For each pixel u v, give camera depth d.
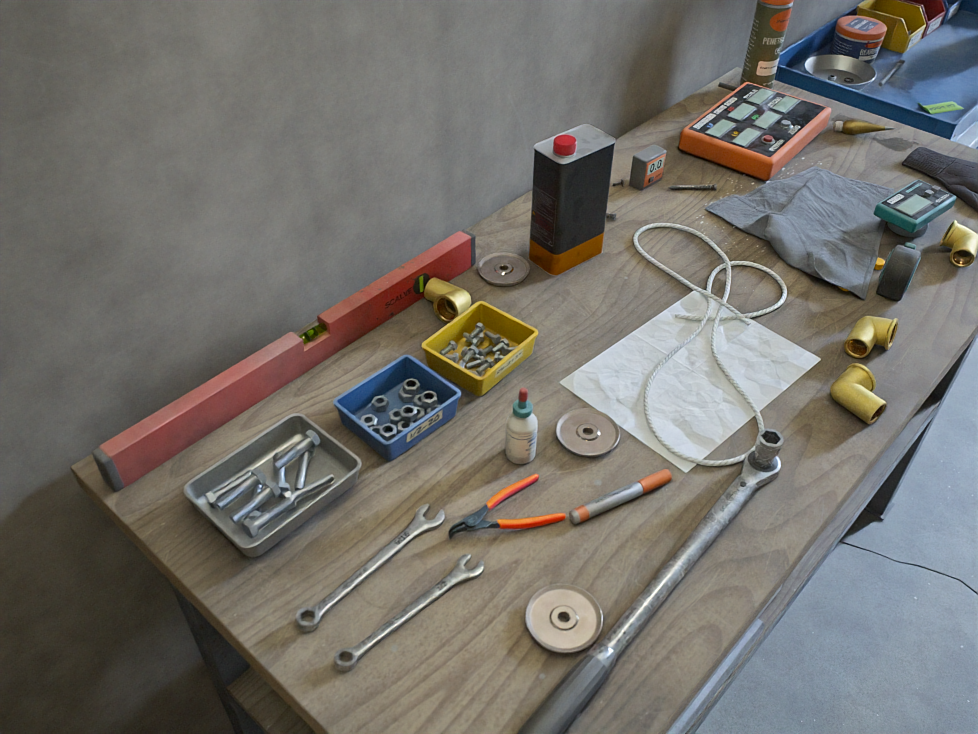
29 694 1.188
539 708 0.801
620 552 0.956
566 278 1.314
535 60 1.358
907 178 1.535
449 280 1.304
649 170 1.474
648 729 0.813
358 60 1.092
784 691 1.779
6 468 0.990
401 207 1.286
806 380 1.158
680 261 1.349
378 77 1.131
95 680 1.276
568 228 1.270
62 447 1.034
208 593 0.913
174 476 1.027
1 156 0.822
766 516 0.994
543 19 1.325
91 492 1.024
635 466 1.046
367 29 1.079
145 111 0.910
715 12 1.711
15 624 1.110
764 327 1.234
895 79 1.974
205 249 1.053
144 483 1.019
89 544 1.140
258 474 0.970
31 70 0.806
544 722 0.785
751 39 1.712
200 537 0.965
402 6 1.104
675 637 0.882
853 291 1.280
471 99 1.289
